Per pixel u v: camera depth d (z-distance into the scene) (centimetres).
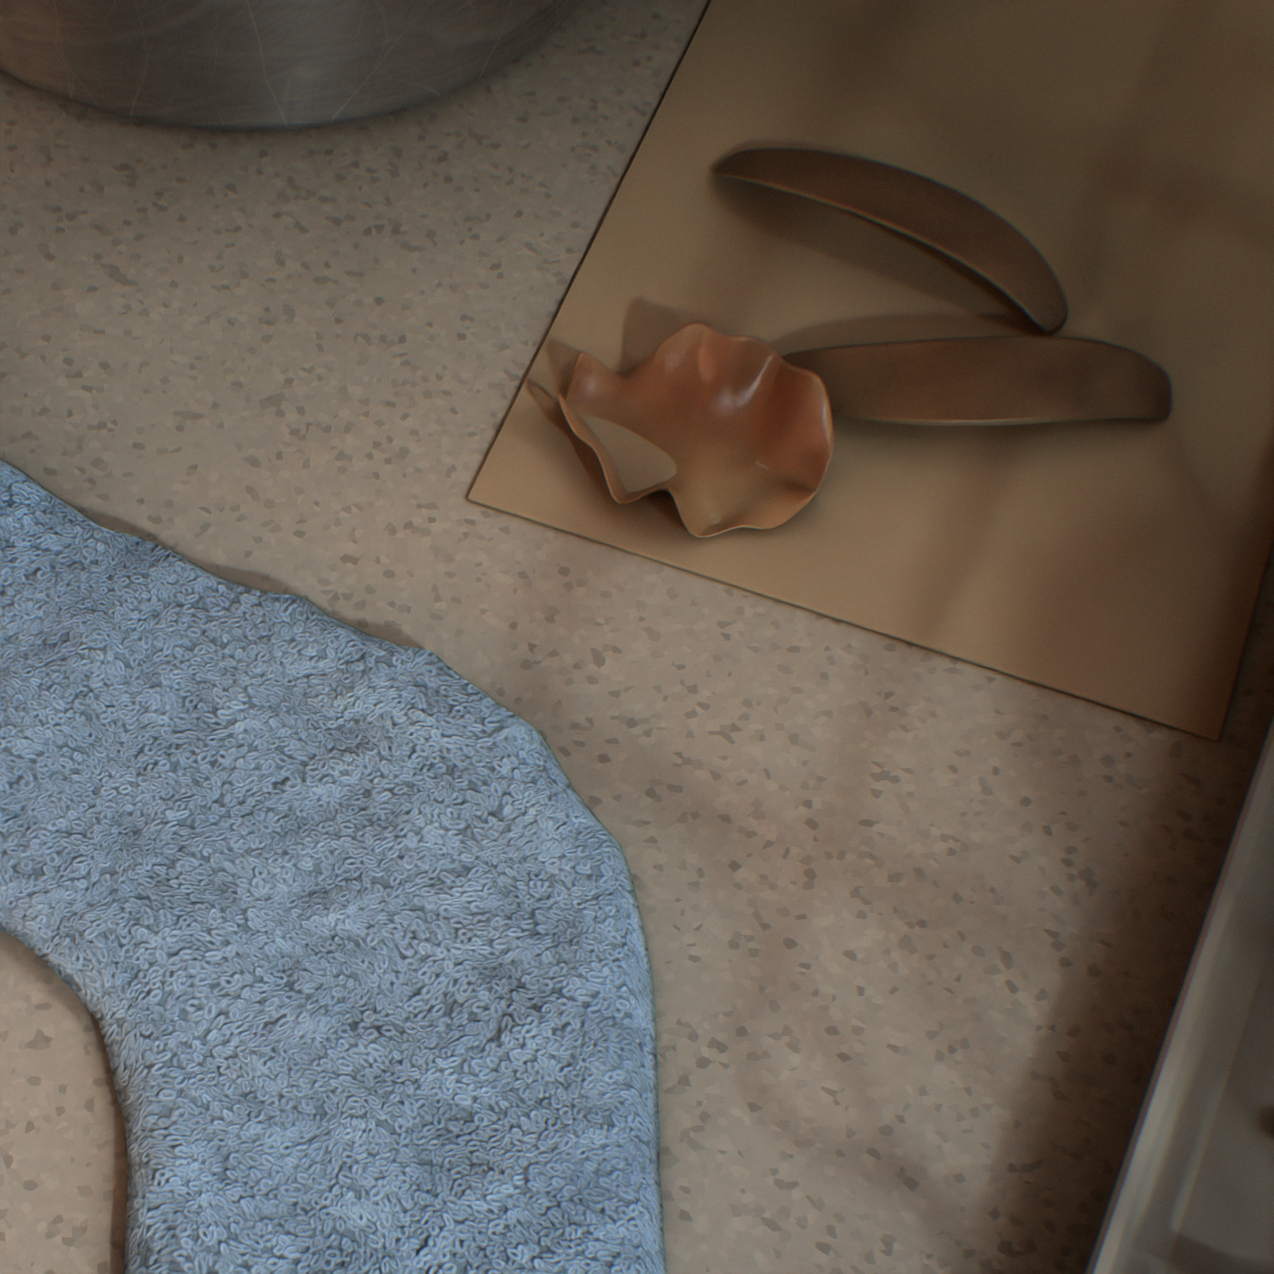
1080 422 48.6
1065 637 45.9
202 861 42.3
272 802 42.9
